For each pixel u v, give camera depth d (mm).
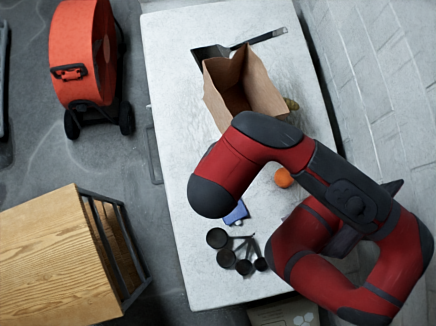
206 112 1429
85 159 2232
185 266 1330
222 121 1260
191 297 1312
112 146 2256
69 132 2078
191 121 1419
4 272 1160
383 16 1017
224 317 2127
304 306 1998
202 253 1342
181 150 1399
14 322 1128
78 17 1599
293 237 976
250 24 1506
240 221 1345
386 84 1125
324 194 598
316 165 575
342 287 716
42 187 2182
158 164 2256
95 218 1464
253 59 1151
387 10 983
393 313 607
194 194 608
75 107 1834
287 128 581
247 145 573
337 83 1513
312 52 1709
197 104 1432
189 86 1442
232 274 1335
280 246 970
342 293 694
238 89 1447
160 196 2226
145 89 2329
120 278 1431
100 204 1730
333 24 1400
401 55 983
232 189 602
